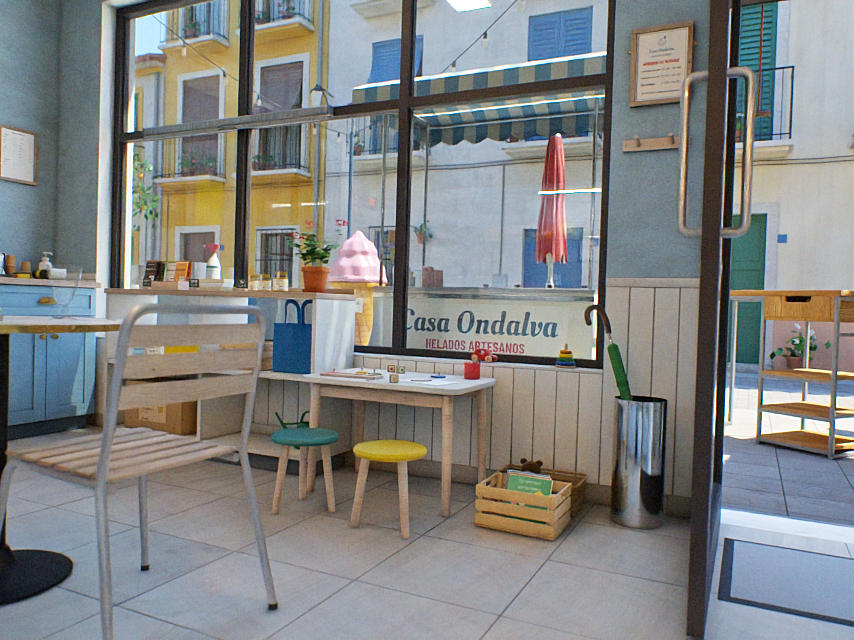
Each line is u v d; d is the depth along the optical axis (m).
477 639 1.629
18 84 4.095
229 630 1.636
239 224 3.800
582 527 2.501
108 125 4.217
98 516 1.377
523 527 2.387
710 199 1.638
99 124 4.163
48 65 4.263
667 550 2.284
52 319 1.936
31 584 1.807
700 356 1.649
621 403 2.539
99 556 1.365
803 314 4.009
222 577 1.948
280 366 3.245
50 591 1.820
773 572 2.104
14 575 1.836
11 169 4.065
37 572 1.872
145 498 1.944
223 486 2.904
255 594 1.841
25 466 1.546
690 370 2.650
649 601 1.875
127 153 4.252
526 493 2.381
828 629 1.739
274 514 2.541
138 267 4.500
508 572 2.050
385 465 3.264
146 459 1.584
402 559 2.129
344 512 2.592
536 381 2.928
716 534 2.219
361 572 2.016
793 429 4.864
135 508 2.562
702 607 1.649
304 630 1.648
